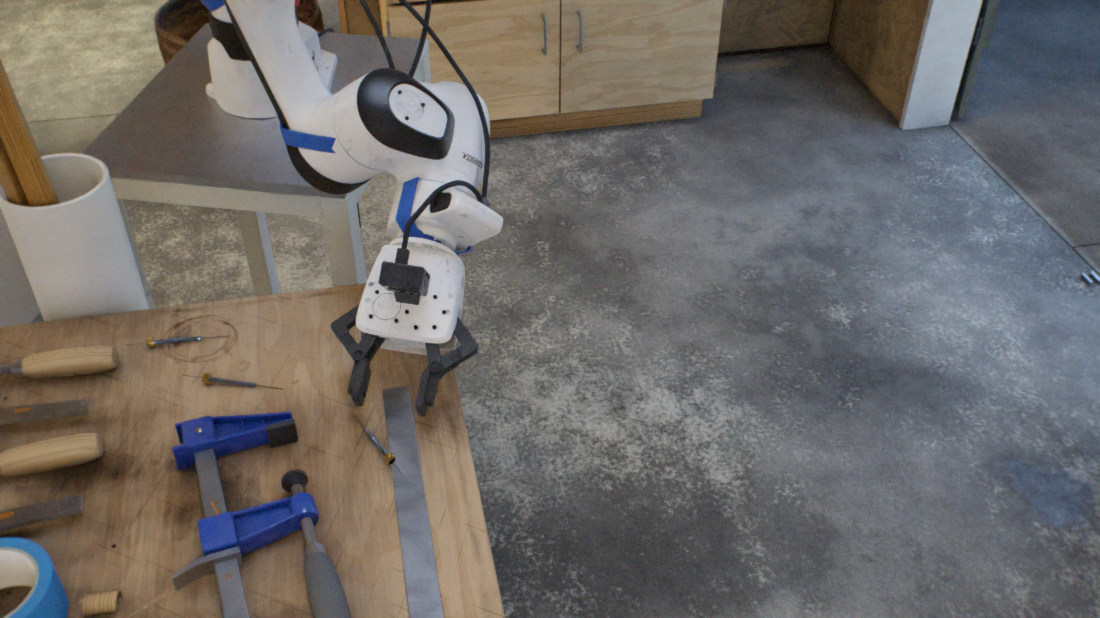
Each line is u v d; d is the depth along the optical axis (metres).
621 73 3.117
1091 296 2.638
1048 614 1.932
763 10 3.566
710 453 2.232
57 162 1.225
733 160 3.135
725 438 2.265
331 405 1.110
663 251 2.785
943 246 2.801
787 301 2.624
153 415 1.099
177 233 2.848
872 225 2.876
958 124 3.293
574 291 2.655
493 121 3.198
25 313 1.514
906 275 2.705
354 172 1.141
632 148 3.188
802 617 1.924
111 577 0.945
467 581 0.940
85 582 0.941
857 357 2.464
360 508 1.004
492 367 2.438
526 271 2.719
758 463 2.210
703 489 2.156
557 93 3.115
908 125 3.261
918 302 2.620
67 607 0.917
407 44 1.782
